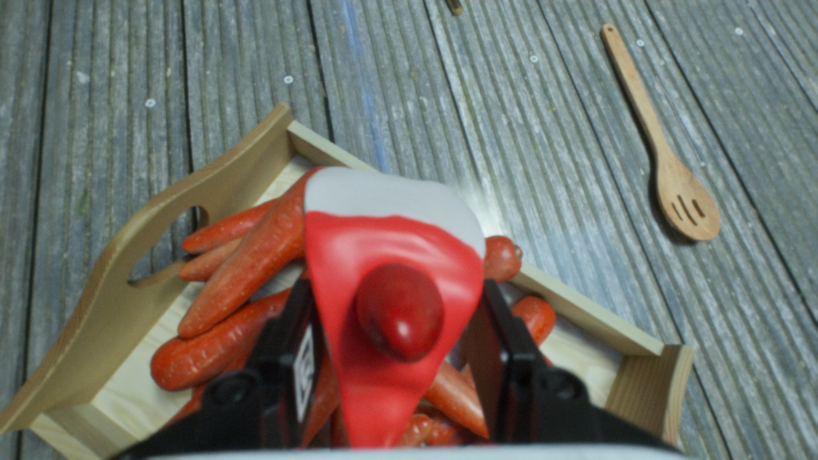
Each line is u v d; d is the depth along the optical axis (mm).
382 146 426
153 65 438
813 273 416
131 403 320
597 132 453
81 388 297
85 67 431
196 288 353
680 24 519
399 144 429
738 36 520
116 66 434
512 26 496
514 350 92
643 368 327
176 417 253
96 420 302
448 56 473
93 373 300
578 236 409
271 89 439
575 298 327
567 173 433
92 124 409
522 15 503
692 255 412
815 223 436
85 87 423
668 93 480
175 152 406
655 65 493
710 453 351
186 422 80
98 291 257
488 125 445
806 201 444
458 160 428
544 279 330
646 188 434
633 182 435
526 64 478
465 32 487
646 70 489
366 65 460
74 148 399
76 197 383
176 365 266
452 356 351
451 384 269
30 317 345
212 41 454
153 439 77
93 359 291
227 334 277
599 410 86
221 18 466
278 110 339
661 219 423
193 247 315
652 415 288
